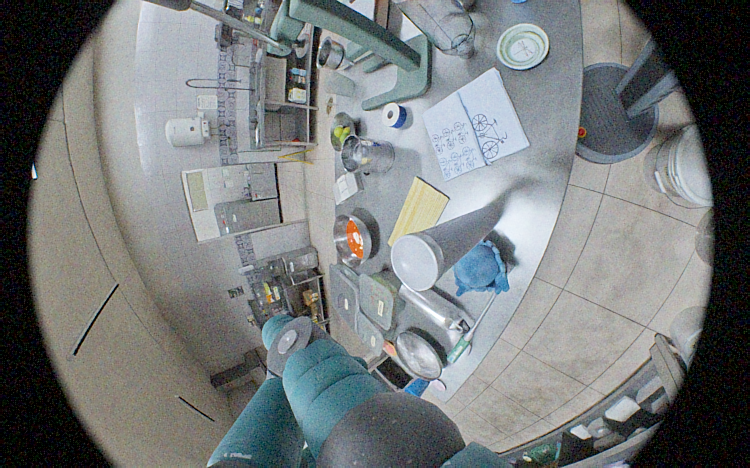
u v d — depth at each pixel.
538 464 0.699
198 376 2.301
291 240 3.494
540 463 0.687
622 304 0.480
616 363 0.466
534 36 0.160
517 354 1.018
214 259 2.526
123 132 1.069
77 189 0.625
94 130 0.757
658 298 0.317
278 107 2.234
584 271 0.655
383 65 0.433
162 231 1.823
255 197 4.680
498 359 1.146
